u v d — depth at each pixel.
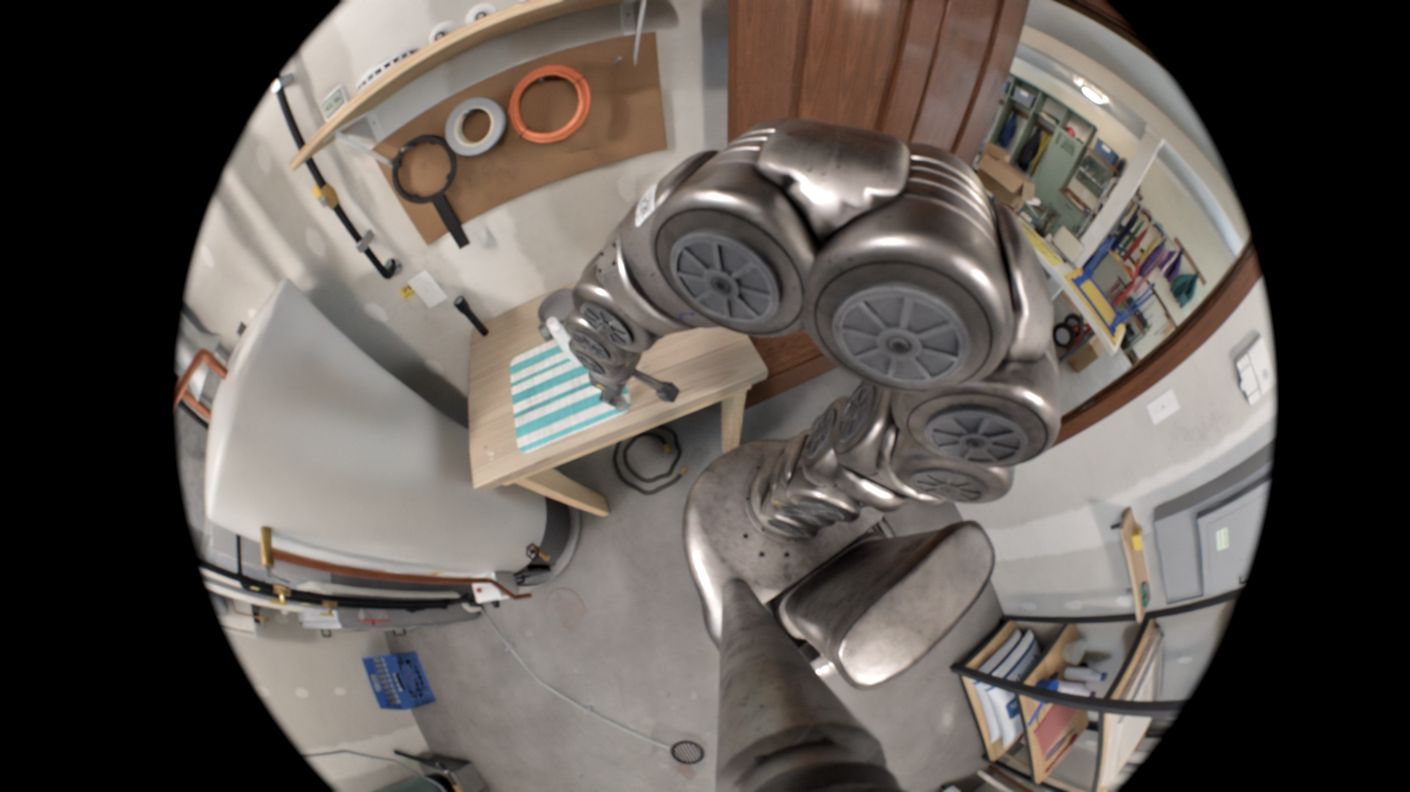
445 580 0.599
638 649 1.131
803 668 0.105
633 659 1.107
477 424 0.646
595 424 0.649
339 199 0.258
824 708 0.065
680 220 0.102
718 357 0.728
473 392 0.686
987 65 0.356
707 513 0.579
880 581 0.316
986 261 0.066
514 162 0.481
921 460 0.163
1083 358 1.727
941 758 0.728
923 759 0.752
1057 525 0.785
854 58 0.365
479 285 0.696
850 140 0.082
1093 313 1.148
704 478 0.615
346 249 0.354
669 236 0.112
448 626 1.054
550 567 1.276
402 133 0.266
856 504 0.325
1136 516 0.416
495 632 1.091
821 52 0.347
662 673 1.083
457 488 0.670
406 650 0.908
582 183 0.622
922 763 0.738
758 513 0.533
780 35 0.304
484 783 0.558
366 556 0.374
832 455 0.278
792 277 0.105
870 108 0.483
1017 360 0.088
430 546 0.563
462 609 1.013
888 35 0.313
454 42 0.137
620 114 0.501
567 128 0.440
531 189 0.556
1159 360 0.311
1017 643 0.879
